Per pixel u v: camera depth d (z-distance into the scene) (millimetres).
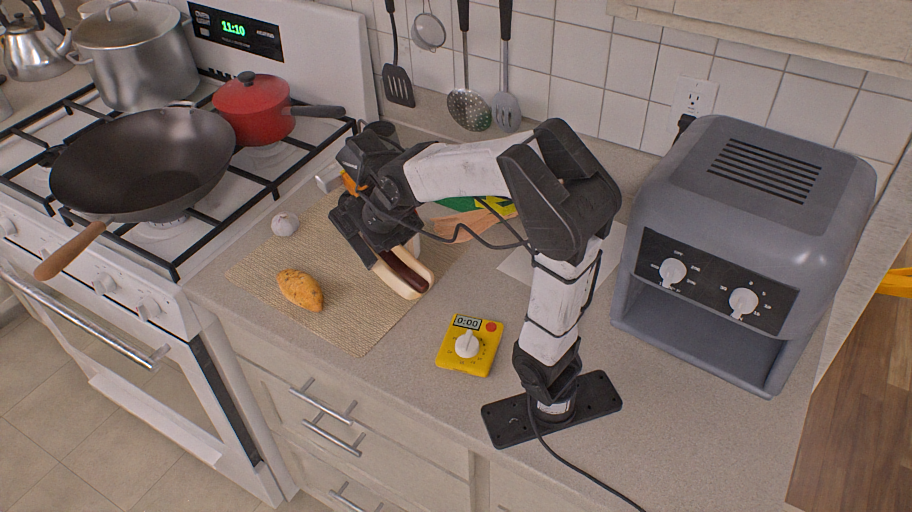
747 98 1047
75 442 1944
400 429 1086
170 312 1187
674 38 1049
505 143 681
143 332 1304
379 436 1157
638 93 1145
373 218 923
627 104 1170
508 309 1078
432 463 1113
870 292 1137
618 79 1148
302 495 1805
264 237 1225
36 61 1664
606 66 1145
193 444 1659
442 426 934
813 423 1916
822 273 734
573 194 650
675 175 826
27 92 1654
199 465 1880
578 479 861
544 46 1185
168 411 1635
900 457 1829
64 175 1212
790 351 848
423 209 1270
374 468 1302
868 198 806
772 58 988
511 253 1173
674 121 1136
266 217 1267
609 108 1195
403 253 1042
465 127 1338
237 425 1459
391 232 973
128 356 1246
